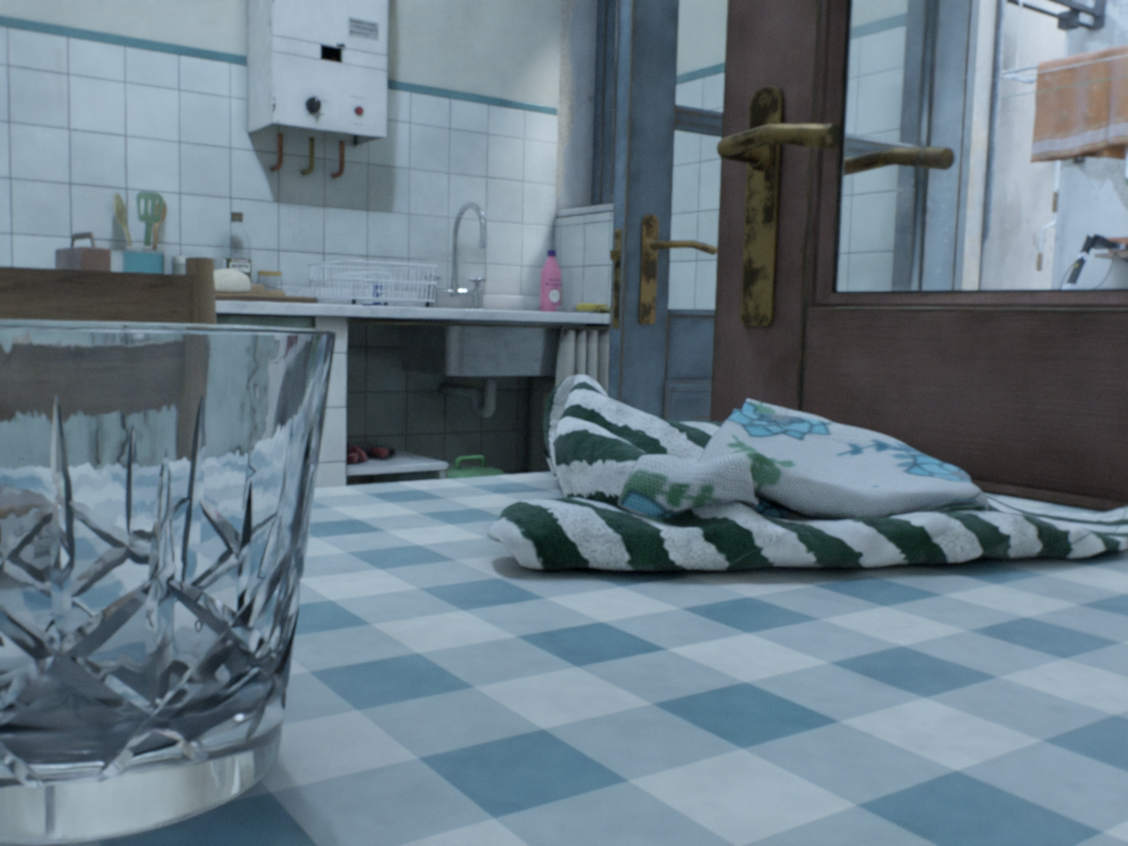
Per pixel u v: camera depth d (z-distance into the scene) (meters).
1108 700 0.255
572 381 0.562
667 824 0.185
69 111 2.945
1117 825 0.190
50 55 2.906
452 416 3.719
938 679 0.267
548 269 3.740
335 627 0.297
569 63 3.865
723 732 0.228
